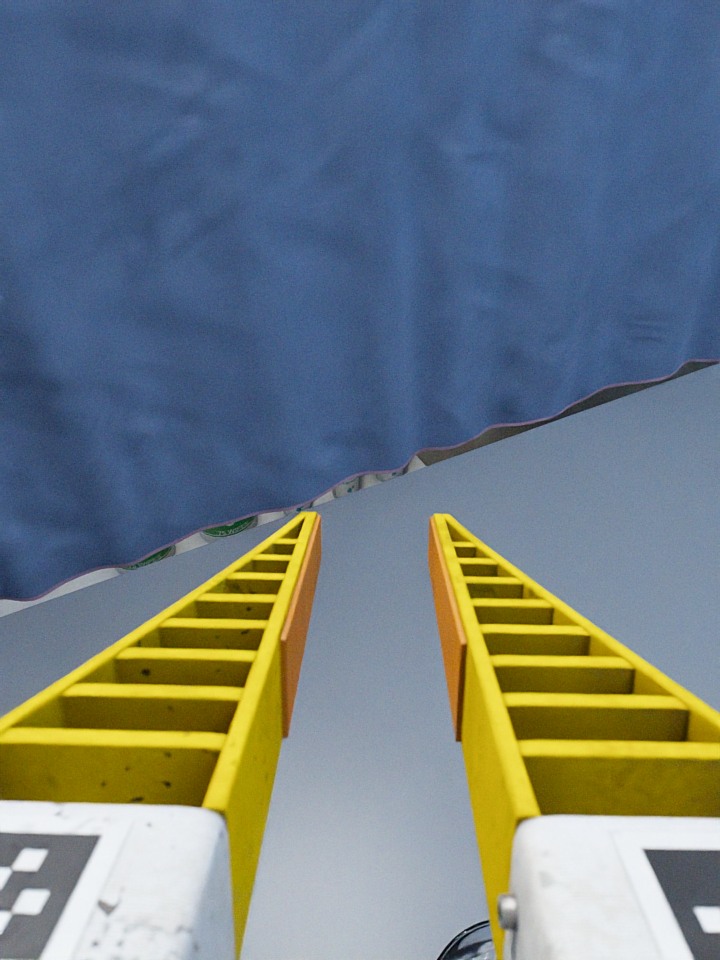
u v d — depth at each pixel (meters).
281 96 0.501
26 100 0.441
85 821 0.070
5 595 0.653
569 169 0.629
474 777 0.100
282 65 0.491
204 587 0.130
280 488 0.706
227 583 0.135
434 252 0.635
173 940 0.058
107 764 0.083
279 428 0.659
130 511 0.647
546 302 0.712
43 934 0.057
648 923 0.059
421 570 0.651
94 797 0.085
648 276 0.766
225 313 0.576
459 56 0.534
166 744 0.083
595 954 0.056
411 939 0.425
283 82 0.497
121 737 0.084
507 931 0.075
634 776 0.082
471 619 0.117
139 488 0.641
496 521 0.694
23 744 0.083
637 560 0.643
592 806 0.084
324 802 0.492
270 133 0.509
